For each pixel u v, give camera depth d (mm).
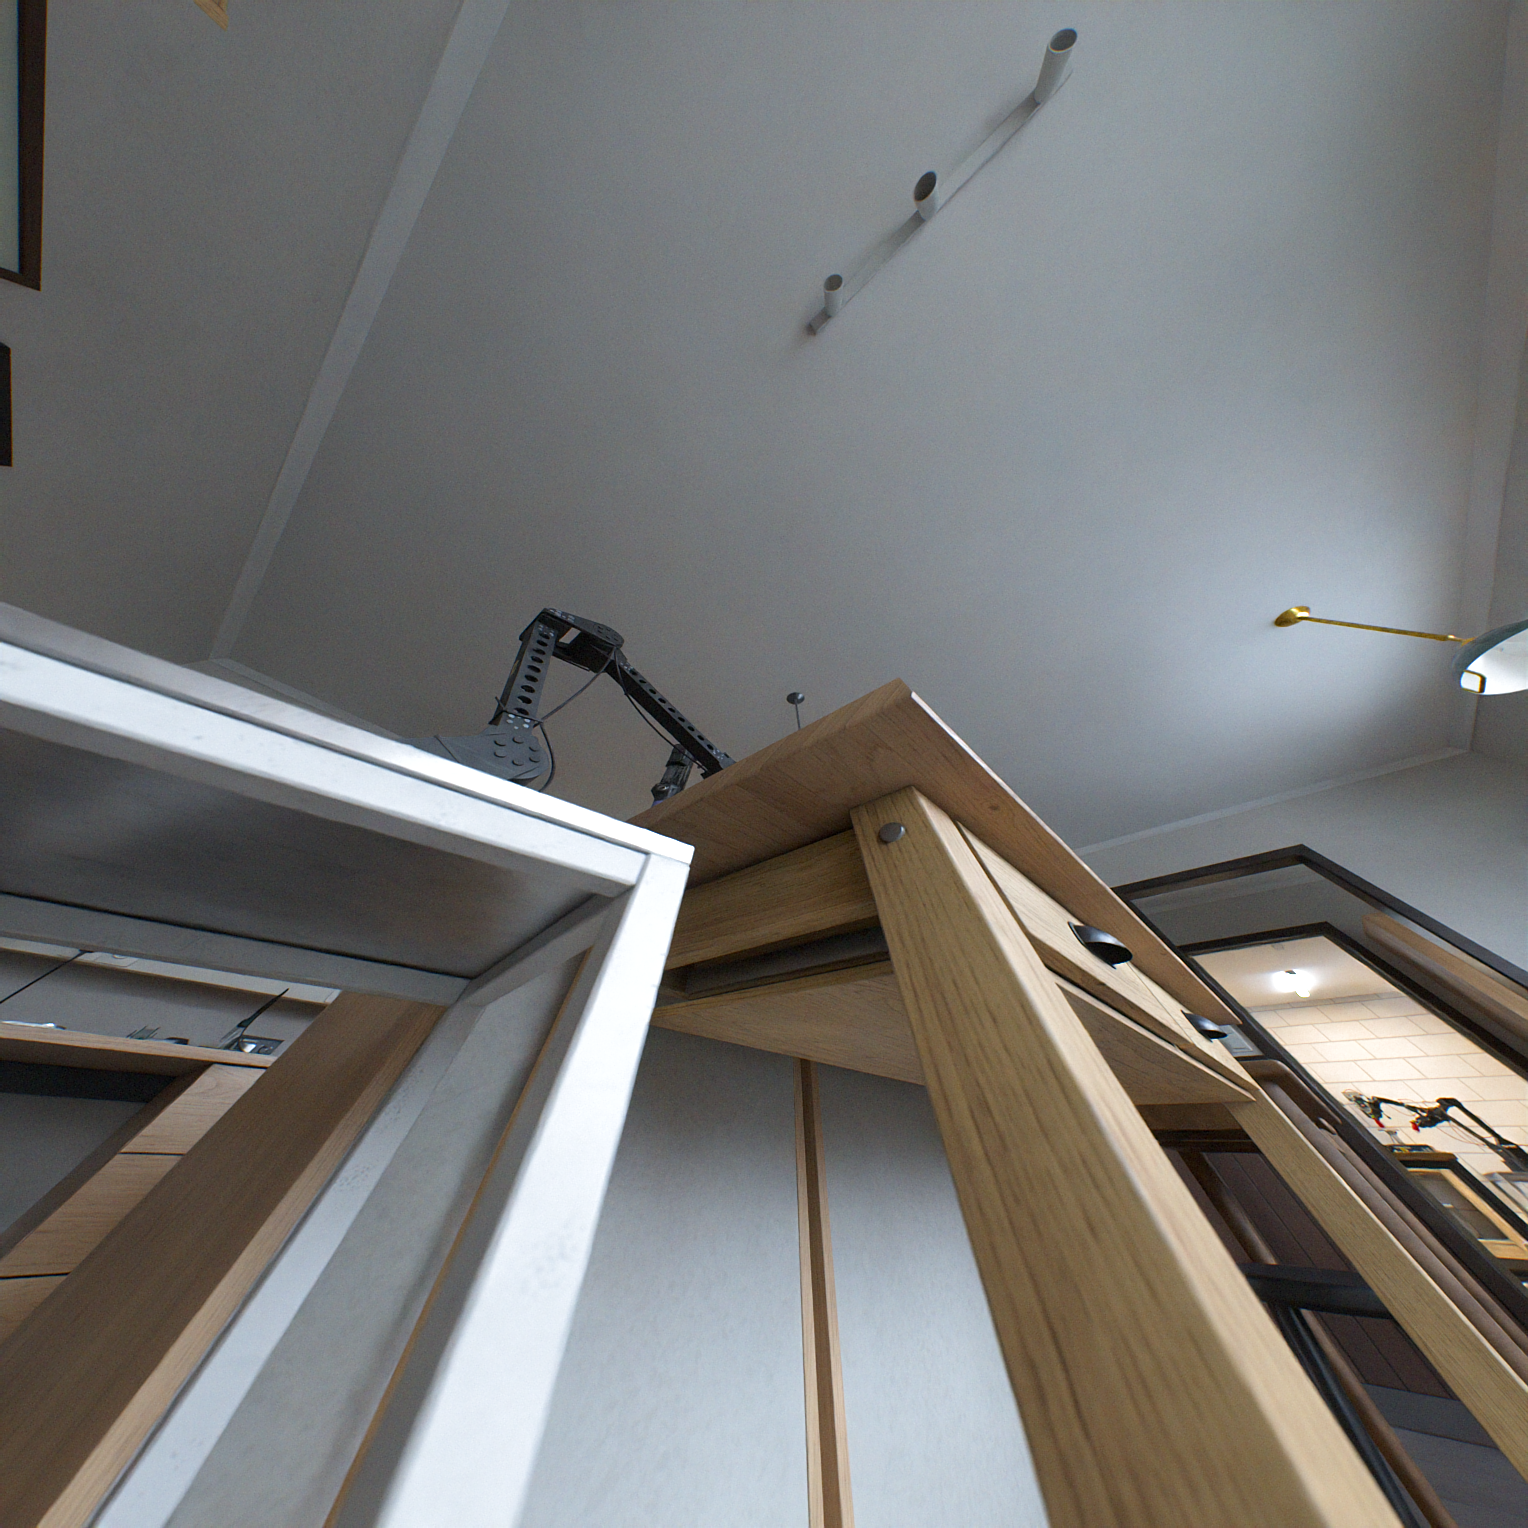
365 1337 246
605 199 1066
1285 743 2306
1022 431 1374
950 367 1269
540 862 168
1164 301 1162
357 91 879
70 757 162
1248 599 1746
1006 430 1373
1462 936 1816
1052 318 1191
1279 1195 1621
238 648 2057
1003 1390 486
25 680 119
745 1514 298
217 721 139
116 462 1143
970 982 192
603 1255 336
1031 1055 159
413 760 167
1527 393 1234
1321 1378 583
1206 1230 134
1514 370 1215
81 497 1157
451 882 227
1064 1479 98
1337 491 1467
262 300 1061
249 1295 206
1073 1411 103
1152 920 3679
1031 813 351
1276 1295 639
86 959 1171
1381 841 2196
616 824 200
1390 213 1047
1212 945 3314
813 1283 437
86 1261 393
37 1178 1035
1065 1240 123
